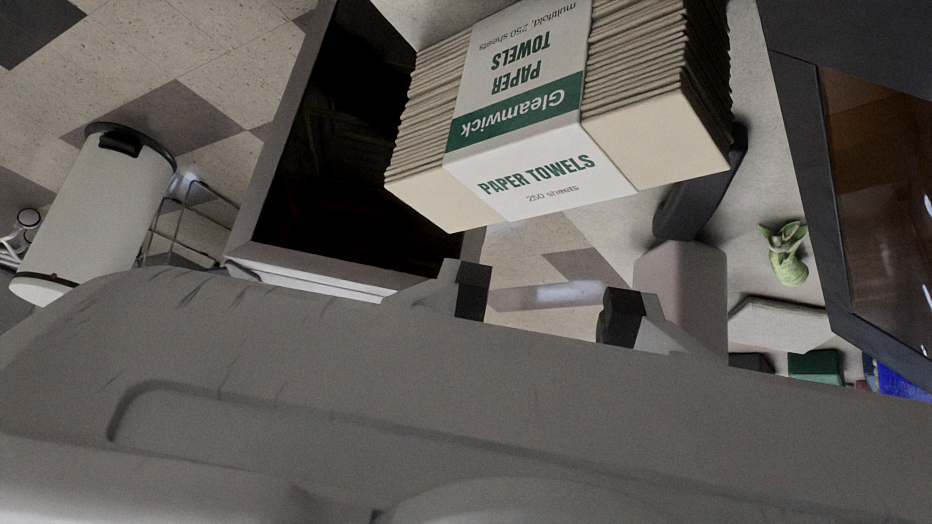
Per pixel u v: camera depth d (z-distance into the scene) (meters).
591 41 0.394
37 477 0.074
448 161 0.430
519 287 3.260
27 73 2.258
